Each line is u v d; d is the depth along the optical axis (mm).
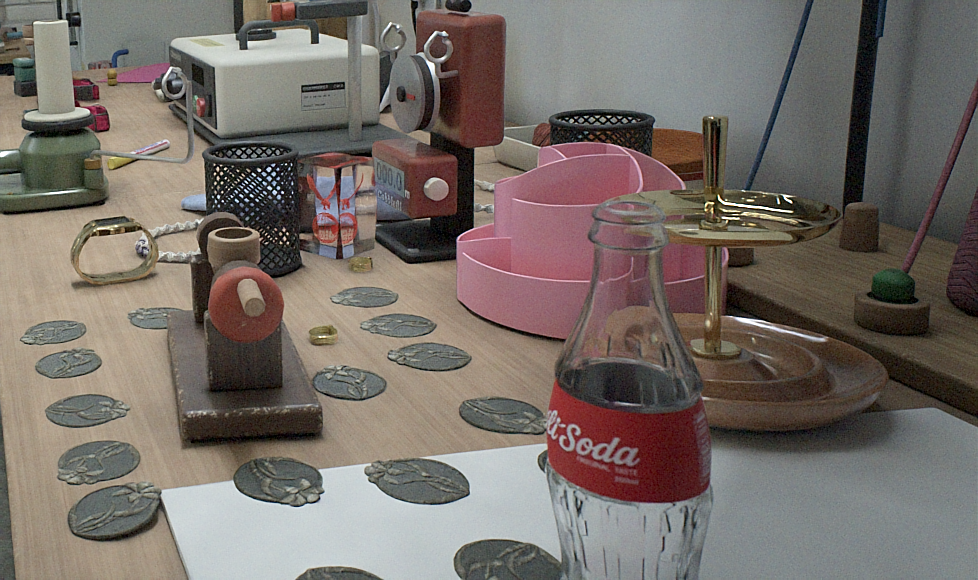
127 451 613
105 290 888
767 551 494
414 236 959
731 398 595
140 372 720
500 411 638
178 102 1645
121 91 1975
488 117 893
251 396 628
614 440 386
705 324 640
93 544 525
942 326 693
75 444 626
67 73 1169
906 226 907
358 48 1322
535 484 551
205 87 1445
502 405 645
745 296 770
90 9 2474
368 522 523
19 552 523
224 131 1403
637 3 1204
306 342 755
